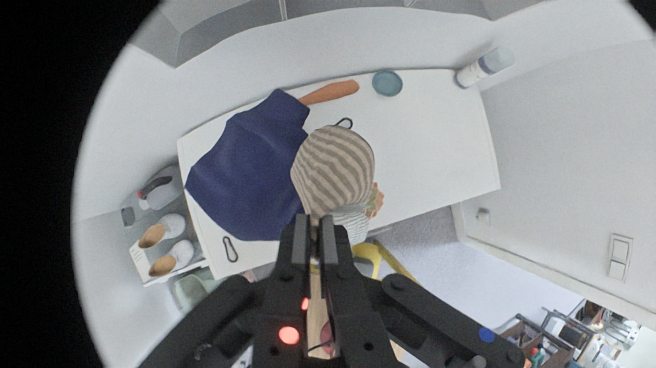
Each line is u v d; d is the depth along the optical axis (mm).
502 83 680
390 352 50
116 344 193
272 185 420
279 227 404
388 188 503
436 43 359
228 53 192
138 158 266
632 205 361
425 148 512
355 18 231
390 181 501
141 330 378
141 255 427
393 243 1329
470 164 556
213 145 363
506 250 1014
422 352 73
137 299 423
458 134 531
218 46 163
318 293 592
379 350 50
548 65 459
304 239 88
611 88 299
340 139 124
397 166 500
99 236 253
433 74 483
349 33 271
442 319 68
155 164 367
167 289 667
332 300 66
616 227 431
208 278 801
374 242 1257
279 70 315
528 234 841
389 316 78
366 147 119
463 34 323
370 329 55
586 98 396
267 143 392
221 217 385
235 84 287
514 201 871
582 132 462
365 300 69
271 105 379
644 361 1036
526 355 1492
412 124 492
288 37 226
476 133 546
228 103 341
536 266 820
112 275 300
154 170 395
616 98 300
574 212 587
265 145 392
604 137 393
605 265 490
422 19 262
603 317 2023
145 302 471
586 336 1930
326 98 420
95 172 125
